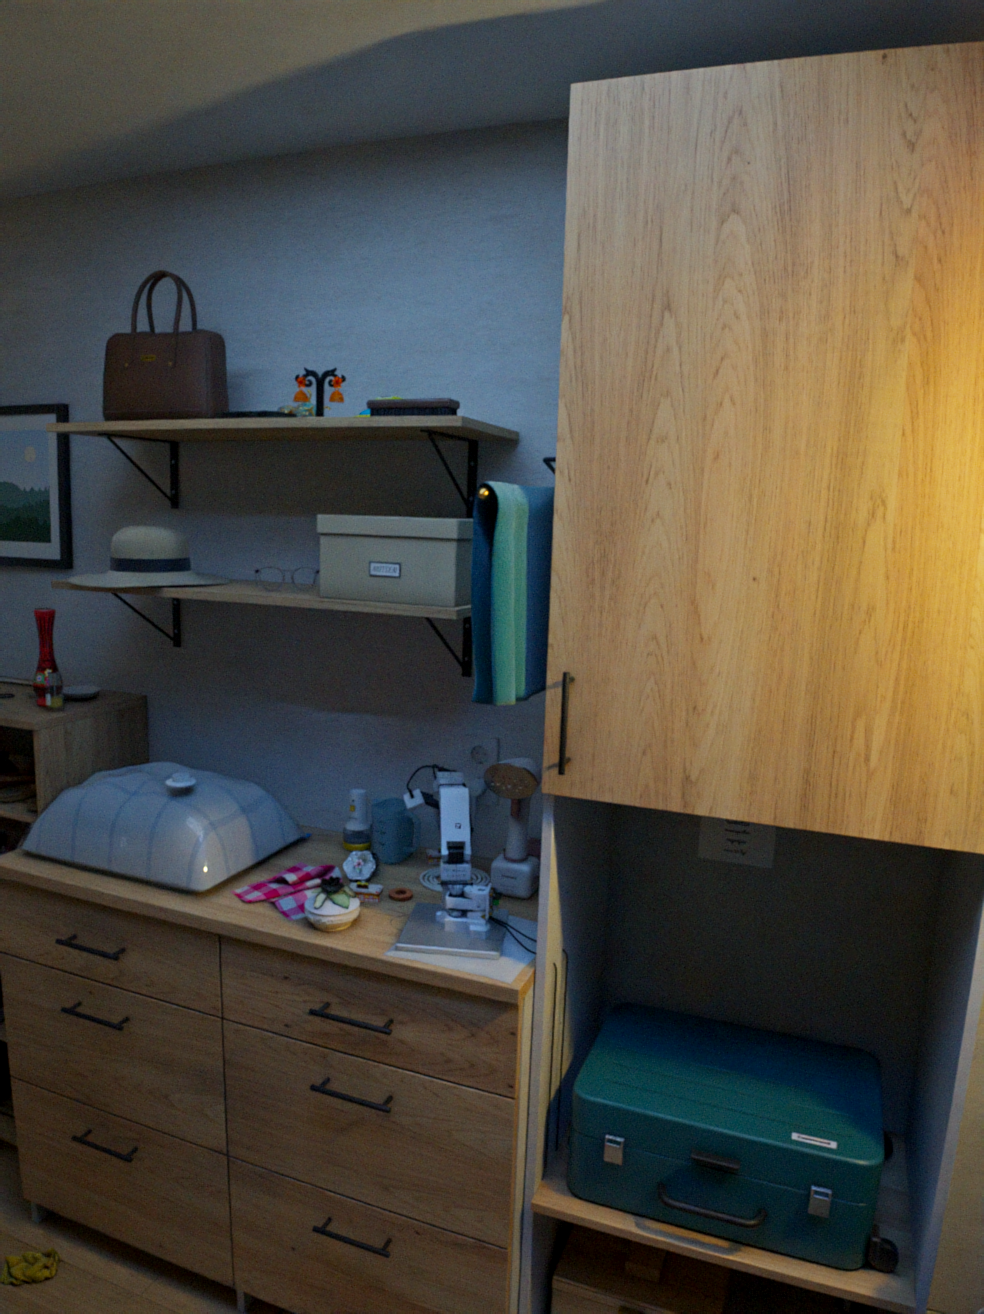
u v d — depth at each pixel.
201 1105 1.763
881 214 1.162
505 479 1.882
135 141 1.890
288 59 1.525
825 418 1.224
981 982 1.269
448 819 1.677
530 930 1.663
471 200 1.824
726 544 1.295
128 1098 1.836
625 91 1.255
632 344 1.303
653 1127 1.502
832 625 1.259
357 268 1.934
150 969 1.758
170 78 1.598
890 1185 1.619
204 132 1.842
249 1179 1.746
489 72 1.559
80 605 2.346
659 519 1.325
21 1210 2.079
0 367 2.338
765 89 1.189
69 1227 2.039
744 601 1.297
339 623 2.071
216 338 1.924
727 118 1.212
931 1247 1.345
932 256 1.148
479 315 1.852
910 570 1.212
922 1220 1.414
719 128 1.218
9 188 2.177
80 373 2.243
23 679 2.441
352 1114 1.629
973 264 1.132
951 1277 1.773
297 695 2.140
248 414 1.793
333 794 2.142
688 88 1.224
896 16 1.306
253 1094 1.708
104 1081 1.855
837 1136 1.446
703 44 1.429
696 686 1.339
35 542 2.352
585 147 1.286
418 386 1.922
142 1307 1.834
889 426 1.197
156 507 2.213
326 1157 1.667
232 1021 1.705
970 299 1.140
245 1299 1.839
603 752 1.405
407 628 2.011
